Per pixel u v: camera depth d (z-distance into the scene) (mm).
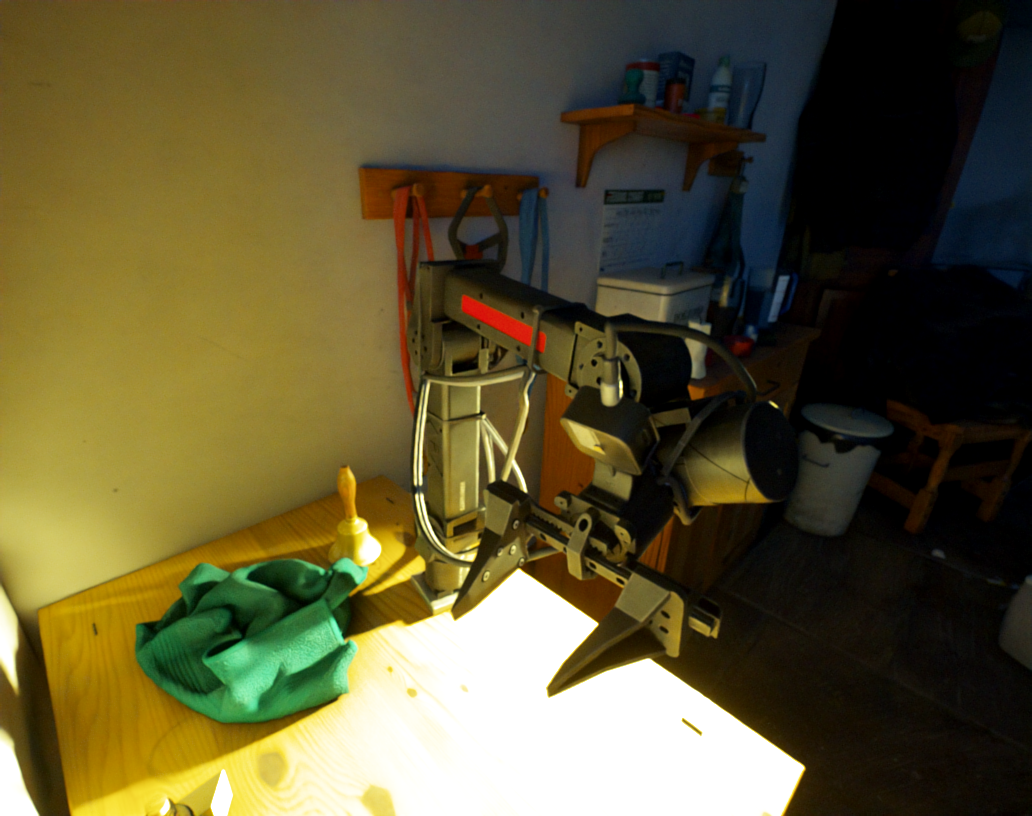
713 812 476
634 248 1442
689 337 286
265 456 869
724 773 508
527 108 1029
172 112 639
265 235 761
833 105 1869
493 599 724
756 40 1562
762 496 296
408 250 940
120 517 740
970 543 1876
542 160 1102
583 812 474
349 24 751
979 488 2019
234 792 484
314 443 927
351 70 773
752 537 1725
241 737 533
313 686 557
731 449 297
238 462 839
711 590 1632
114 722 545
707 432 315
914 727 1215
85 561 725
